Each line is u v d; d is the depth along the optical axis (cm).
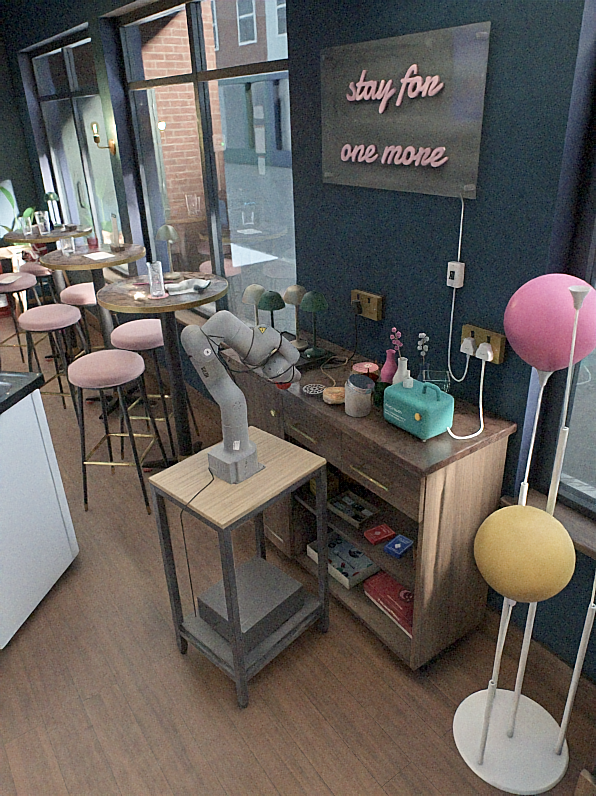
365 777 175.9
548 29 142.9
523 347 139.8
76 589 250.3
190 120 326.6
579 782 127.6
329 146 219.1
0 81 554.0
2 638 218.8
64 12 400.4
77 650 221.6
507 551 133.9
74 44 435.7
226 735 189.3
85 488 295.2
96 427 380.6
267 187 283.3
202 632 208.3
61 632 229.6
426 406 169.5
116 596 245.8
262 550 236.1
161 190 383.7
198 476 186.3
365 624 218.4
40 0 432.9
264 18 250.1
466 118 168.3
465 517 186.4
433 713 193.6
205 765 180.8
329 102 212.6
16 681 210.2
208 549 270.3
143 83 355.6
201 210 345.6
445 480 172.8
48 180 569.3
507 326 142.5
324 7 201.6
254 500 173.7
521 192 160.7
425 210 190.0
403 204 197.1
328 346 248.1
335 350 243.7
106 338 382.6
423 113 180.1
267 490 178.1
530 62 148.7
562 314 132.1
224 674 209.8
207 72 293.5
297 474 185.3
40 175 571.0
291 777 176.6
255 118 275.6
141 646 222.2
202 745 186.5
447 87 170.6
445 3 163.6
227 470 180.1
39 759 184.3
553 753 179.1
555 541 133.2
